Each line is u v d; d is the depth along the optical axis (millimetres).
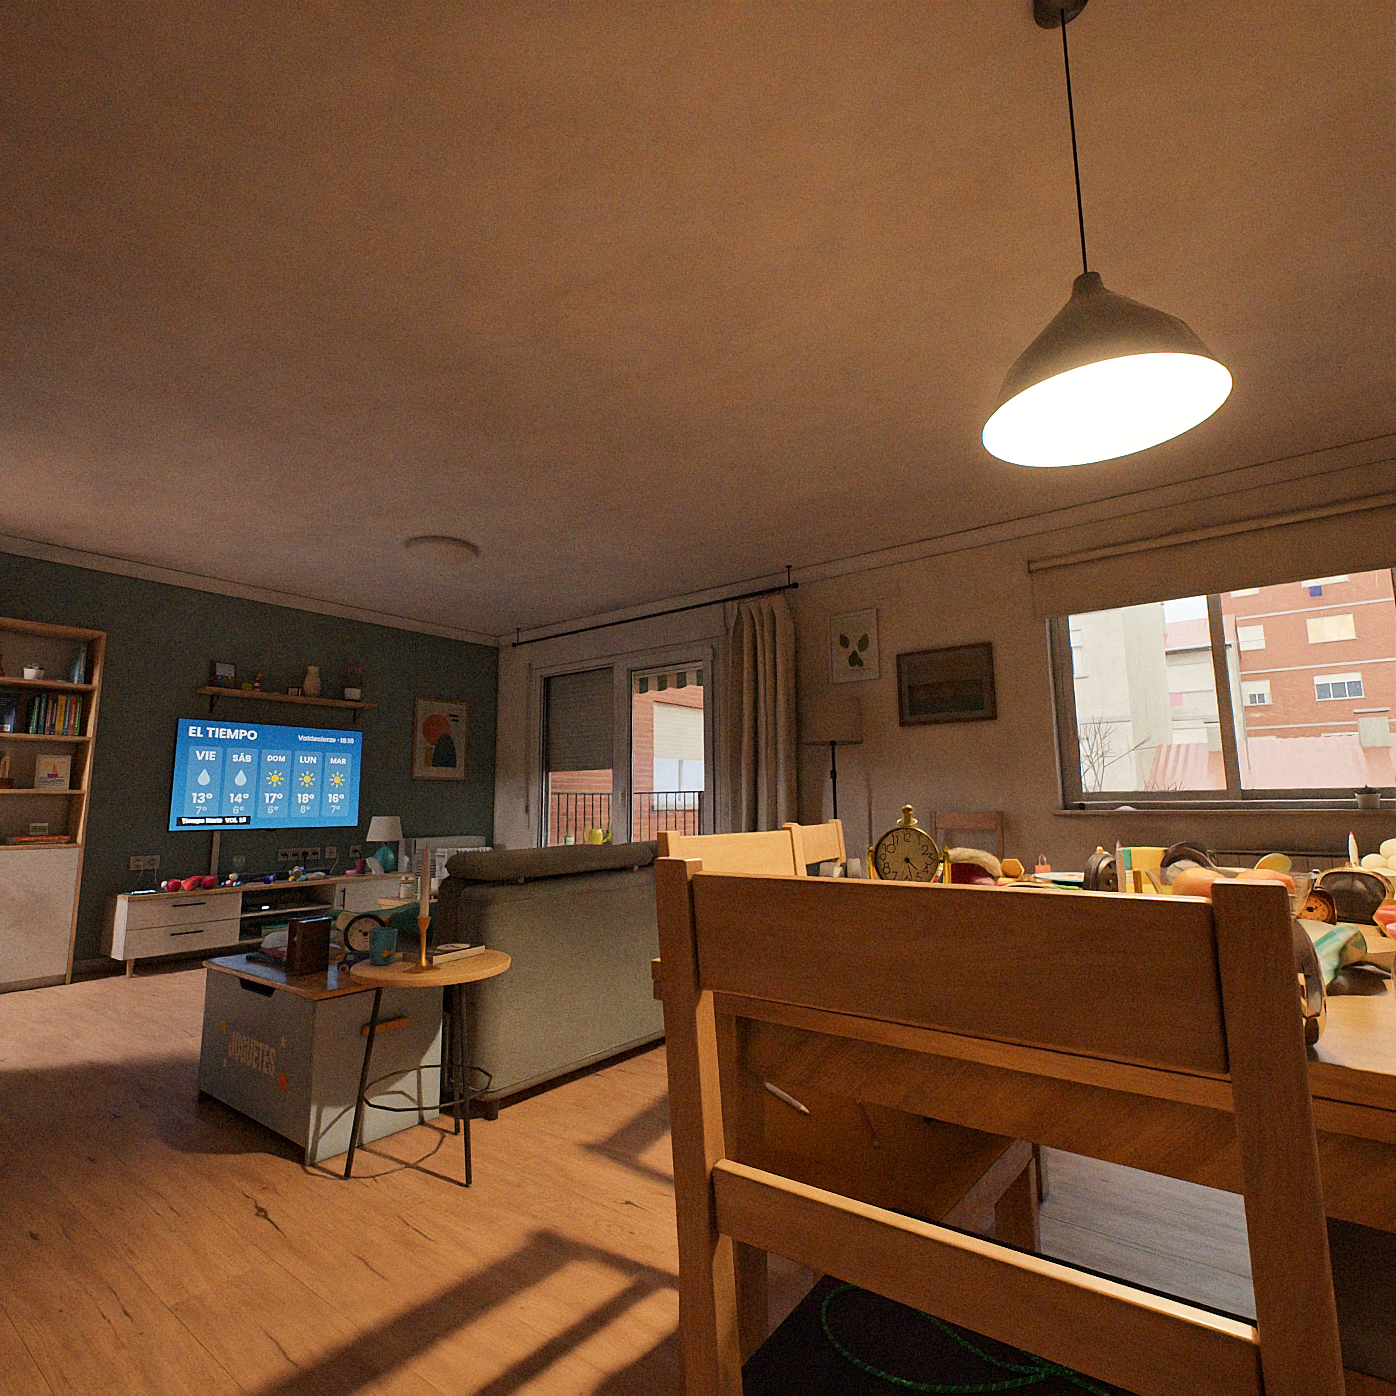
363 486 3700
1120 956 418
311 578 5168
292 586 5350
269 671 5428
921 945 483
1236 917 384
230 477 3586
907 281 2282
